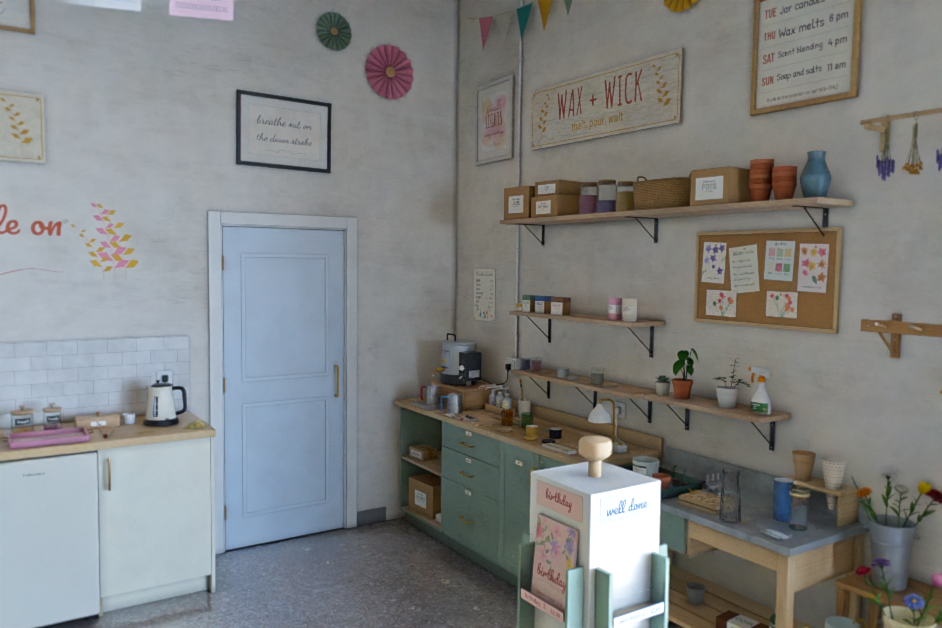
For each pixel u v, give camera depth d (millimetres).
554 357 4658
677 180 3532
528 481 4083
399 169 5282
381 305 5270
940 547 2825
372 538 5038
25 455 3631
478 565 4607
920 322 2860
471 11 5318
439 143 5443
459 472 4597
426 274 5450
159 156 4432
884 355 2975
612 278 4219
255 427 4843
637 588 1381
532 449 4016
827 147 3148
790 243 3285
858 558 3046
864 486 3057
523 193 4484
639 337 4060
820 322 3181
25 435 3858
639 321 3868
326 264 5032
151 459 3978
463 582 4359
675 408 3865
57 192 4162
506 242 5043
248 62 4677
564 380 4251
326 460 5117
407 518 5374
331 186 5018
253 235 4761
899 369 2929
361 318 5194
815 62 3173
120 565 3928
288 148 4835
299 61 4850
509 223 4589
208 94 4560
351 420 5184
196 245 4574
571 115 4438
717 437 3651
